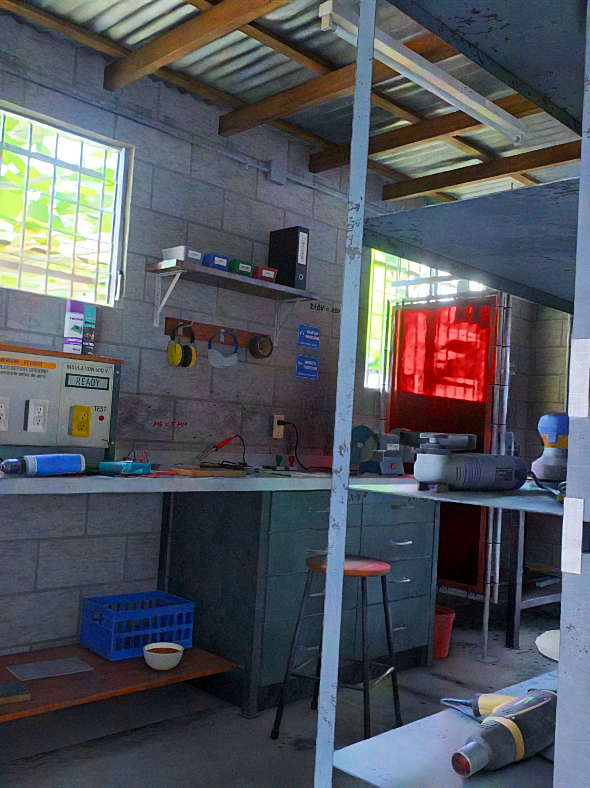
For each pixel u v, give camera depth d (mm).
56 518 3044
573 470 715
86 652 2947
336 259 4186
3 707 2344
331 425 4164
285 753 2585
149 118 3333
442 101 3363
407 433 1249
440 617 3799
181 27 2793
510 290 1577
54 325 3030
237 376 3695
